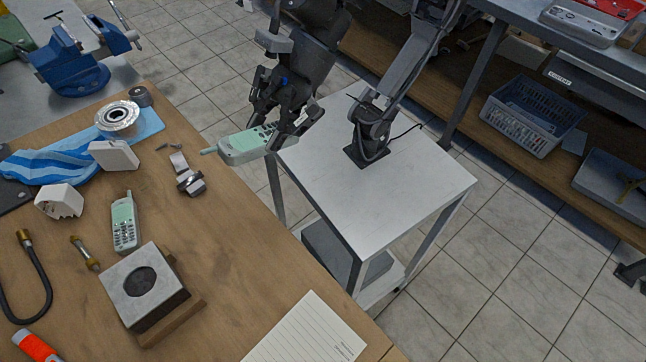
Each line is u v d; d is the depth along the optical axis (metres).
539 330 1.494
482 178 1.957
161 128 0.908
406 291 1.578
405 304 1.543
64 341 0.615
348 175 0.826
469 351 1.439
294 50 0.443
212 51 2.567
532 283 1.613
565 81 1.320
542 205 1.863
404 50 0.704
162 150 0.871
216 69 2.448
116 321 0.636
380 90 0.729
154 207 0.776
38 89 1.059
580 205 1.610
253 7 2.932
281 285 0.682
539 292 1.590
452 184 0.818
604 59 1.165
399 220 0.759
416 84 2.077
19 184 0.790
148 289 0.583
